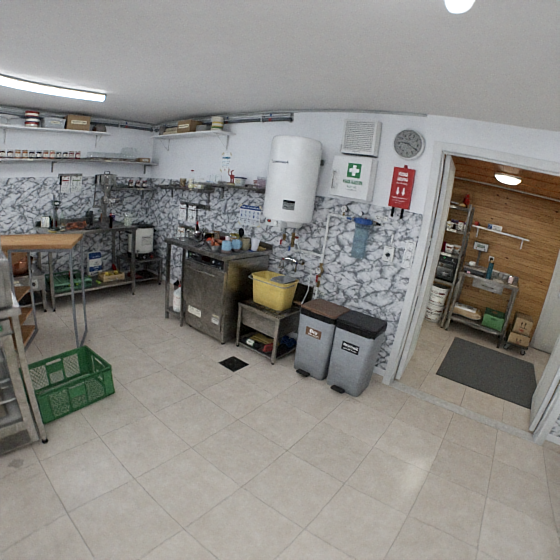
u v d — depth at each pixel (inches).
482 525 55.10
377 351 103.80
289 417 90.32
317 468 72.47
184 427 80.25
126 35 52.08
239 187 121.73
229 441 78.03
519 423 91.22
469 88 58.24
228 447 75.94
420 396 106.10
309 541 52.68
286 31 49.94
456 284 180.81
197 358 114.46
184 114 139.06
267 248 132.86
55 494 51.18
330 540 53.10
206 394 95.46
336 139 107.31
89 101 107.24
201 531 52.04
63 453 61.84
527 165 72.46
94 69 71.09
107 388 85.09
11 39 52.25
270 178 105.60
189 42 57.04
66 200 142.66
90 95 93.03
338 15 41.53
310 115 111.27
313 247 121.03
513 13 32.13
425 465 74.41
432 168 89.97
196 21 47.33
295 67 69.23
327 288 120.45
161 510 54.86
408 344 110.65
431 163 89.83
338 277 116.92
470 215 169.97
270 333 116.06
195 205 156.44
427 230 94.85
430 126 87.34
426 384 114.31
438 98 70.54
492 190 158.99
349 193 103.10
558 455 75.54
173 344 121.36
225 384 101.91
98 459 63.40
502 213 158.05
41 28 47.92
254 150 129.50
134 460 66.03
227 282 117.35
